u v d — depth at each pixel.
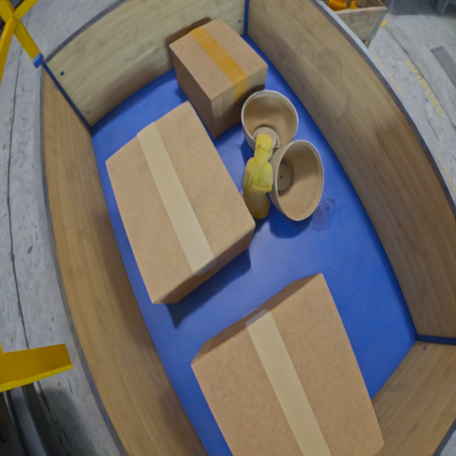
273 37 0.624
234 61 0.530
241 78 0.517
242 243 0.478
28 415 0.426
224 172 0.431
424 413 0.311
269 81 0.698
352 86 0.449
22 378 0.287
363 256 0.582
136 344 0.439
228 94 0.528
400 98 0.342
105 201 0.602
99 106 0.626
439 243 0.369
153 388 0.412
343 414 0.323
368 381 0.511
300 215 0.542
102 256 0.456
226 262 0.545
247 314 0.537
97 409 0.230
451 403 0.263
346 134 0.551
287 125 0.604
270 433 0.320
